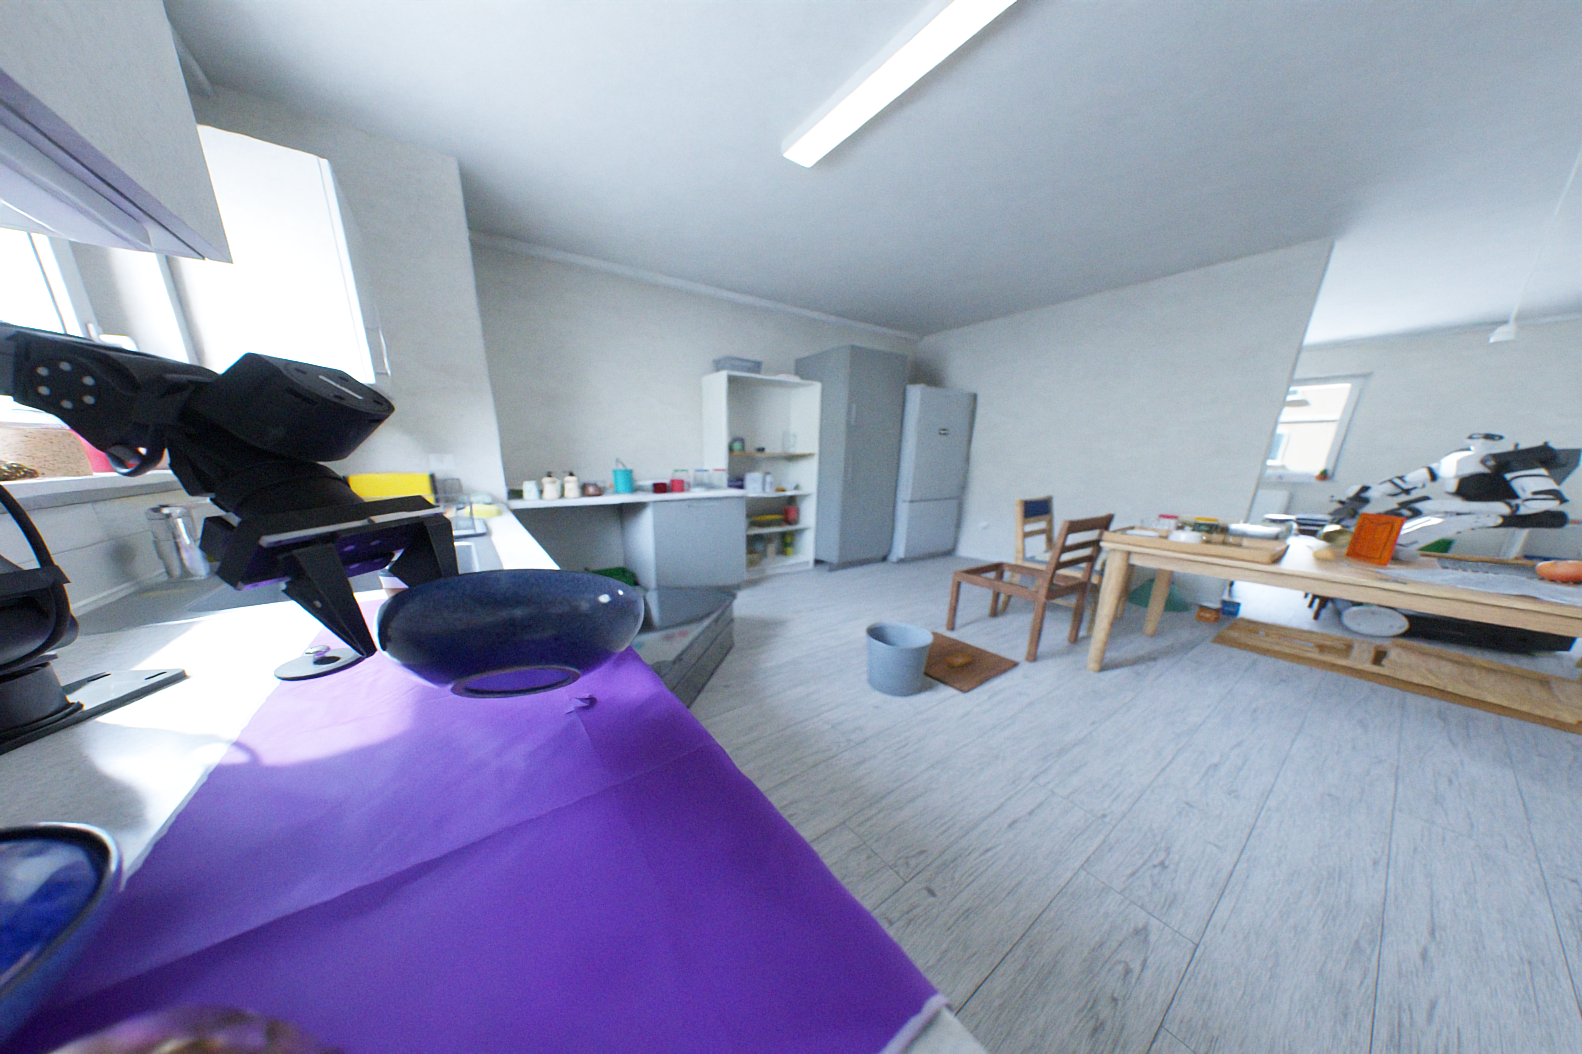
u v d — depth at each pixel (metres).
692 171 1.694
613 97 1.343
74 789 0.296
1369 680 1.811
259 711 0.385
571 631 0.290
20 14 0.245
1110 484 3.044
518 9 1.078
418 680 0.288
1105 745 1.401
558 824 0.270
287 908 0.219
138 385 0.259
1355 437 4.192
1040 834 1.071
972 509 3.899
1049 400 3.279
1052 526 2.666
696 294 2.872
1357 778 1.264
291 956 0.199
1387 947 0.829
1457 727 1.506
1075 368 3.116
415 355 1.687
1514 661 1.997
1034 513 2.520
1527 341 3.467
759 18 1.096
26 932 0.161
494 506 1.643
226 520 0.307
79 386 0.250
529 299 2.379
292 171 1.106
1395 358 3.957
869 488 3.330
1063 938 0.841
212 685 0.428
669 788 0.299
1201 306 2.563
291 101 1.366
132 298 0.988
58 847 0.196
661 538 2.477
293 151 1.099
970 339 3.701
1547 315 3.341
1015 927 0.860
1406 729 1.493
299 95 1.343
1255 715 1.569
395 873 0.237
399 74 1.266
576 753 0.334
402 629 0.266
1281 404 2.385
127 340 0.945
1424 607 1.198
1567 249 2.283
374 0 1.058
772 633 2.256
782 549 3.733
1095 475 3.108
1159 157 1.598
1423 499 2.083
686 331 2.890
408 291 1.635
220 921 0.213
